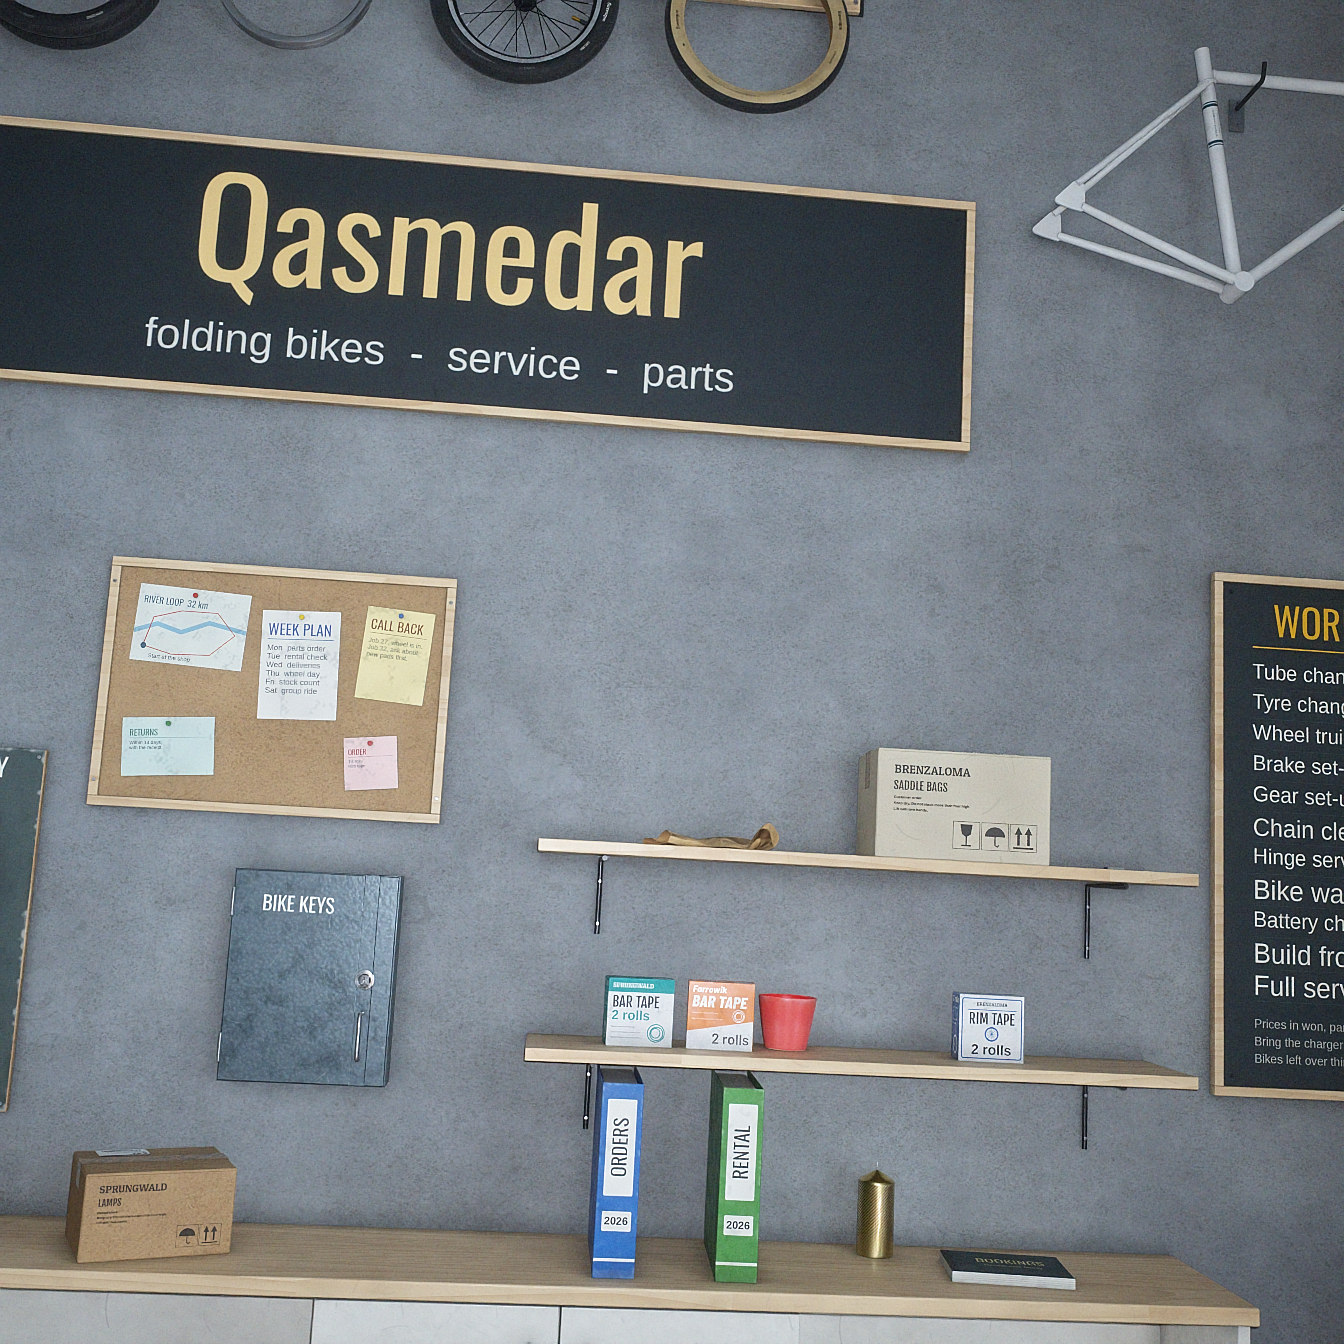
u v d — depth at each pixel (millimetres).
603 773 2814
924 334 2973
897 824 2629
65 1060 2662
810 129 3030
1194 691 2934
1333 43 3158
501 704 2816
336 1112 2689
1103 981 2839
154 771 2732
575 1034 2743
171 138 2892
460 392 2876
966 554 2934
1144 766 2904
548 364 2899
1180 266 3057
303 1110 2685
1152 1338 2741
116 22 2828
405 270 2901
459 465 2873
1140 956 2852
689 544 2889
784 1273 2492
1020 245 3034
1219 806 2883
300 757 2759
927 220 3007
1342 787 2916
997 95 3076
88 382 2812
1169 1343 2701
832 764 2853
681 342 2928
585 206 2950
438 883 2760
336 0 2983
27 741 2733
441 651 2808
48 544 2786
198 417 2843
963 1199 2761
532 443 2891
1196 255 3064
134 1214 2369
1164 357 3026
